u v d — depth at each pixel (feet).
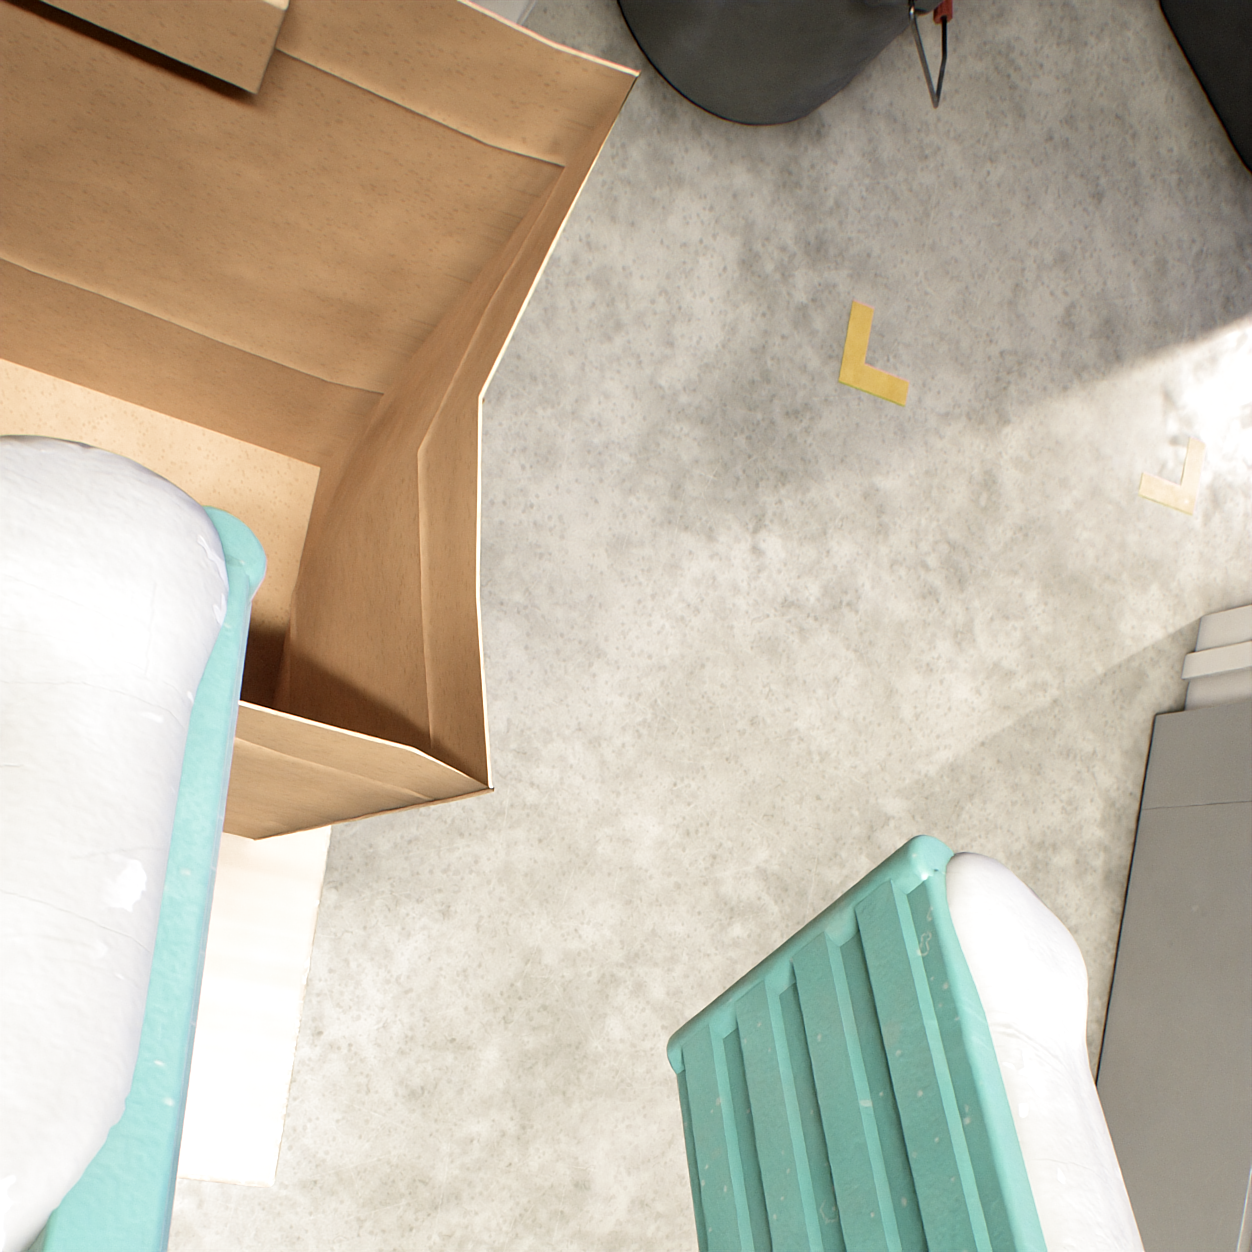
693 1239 4.912
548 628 4.491
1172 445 5.288
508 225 0.970
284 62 0.834
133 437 1.434
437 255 1.024
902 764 5.013
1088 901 5.371
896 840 5.037
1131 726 5.357
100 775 0.168
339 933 4.354
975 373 4.952
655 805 4.688
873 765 4.971
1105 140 5.042
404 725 0.946
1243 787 4.947
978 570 5.041
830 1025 0.276
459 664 0.829
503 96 0.823
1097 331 5.115
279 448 1.472
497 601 4.422
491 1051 4.572
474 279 1.051
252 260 1.087
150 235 1.081
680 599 4.642
